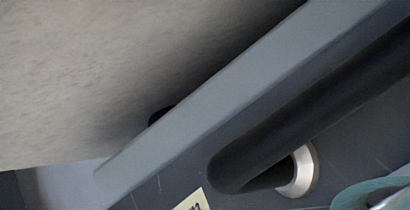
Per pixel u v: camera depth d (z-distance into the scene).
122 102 0.485
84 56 0.423
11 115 0.454
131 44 0.427
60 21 0.386
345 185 0.376
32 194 1.527
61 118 0.478
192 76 0.485
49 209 1.498
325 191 0.383
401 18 0.353
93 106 0.477
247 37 0.463
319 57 0.380
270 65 0.424
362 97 0.317
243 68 0.436
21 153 0.502
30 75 0.422
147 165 0.486
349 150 0.373
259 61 0.429
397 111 0.357
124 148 0.498
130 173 0.495
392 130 0.359
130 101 0.487
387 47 0.305
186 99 0.463
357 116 0.370
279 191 0.391
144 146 0.486
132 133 0.531
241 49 0.474
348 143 0.373
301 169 0.382
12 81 0.421
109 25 0.404
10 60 0.402
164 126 0.475
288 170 0.381
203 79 0.493
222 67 0.487
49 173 1.492
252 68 0.432
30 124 0.471
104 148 0.537
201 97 0.456
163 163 0.478
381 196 0.114
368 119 0.366
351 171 0.373
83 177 1.434
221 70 0.446
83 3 0.379
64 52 0.412
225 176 0.359
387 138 0.361
